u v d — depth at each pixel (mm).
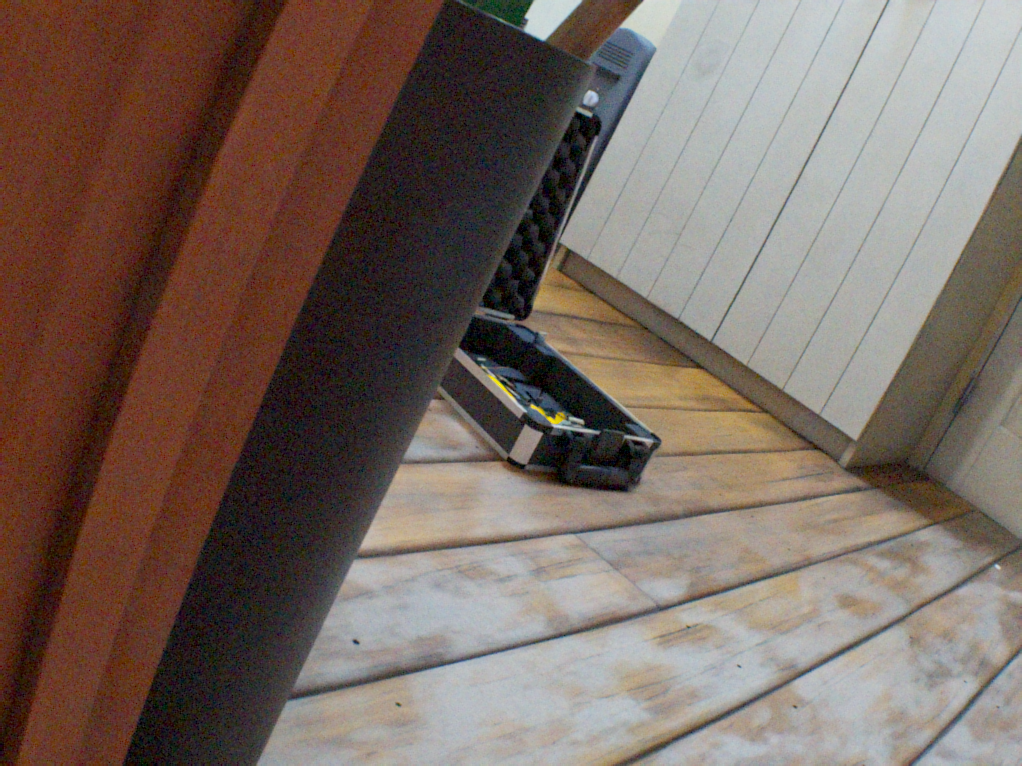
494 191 494
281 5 286
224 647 540
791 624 1292
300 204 347
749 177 2338
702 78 2420
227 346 357
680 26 2460
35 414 312
